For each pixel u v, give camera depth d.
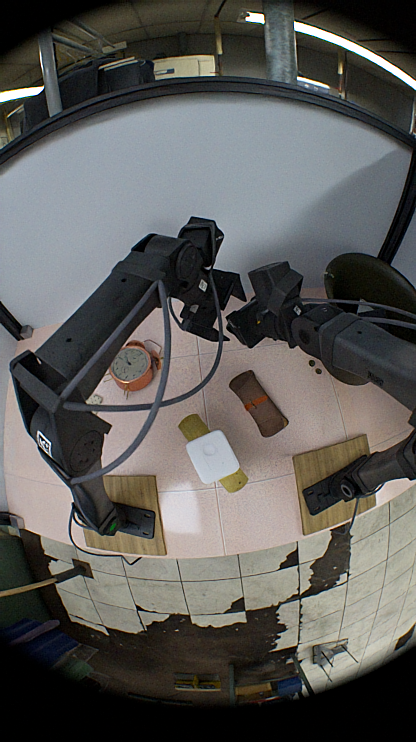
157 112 0.267
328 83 1.246
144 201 0.452
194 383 0.628
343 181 0.417
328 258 0.653
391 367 0.199
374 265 0.521
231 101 0.258
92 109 0.201
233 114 0.287
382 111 1.352
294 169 0.405
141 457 0.540
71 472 0.202
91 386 0.216
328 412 0.569
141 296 0.247
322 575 0.806
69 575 0.670
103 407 0.186
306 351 0.344
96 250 0.540
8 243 0.425
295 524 0.439
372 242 0.588
